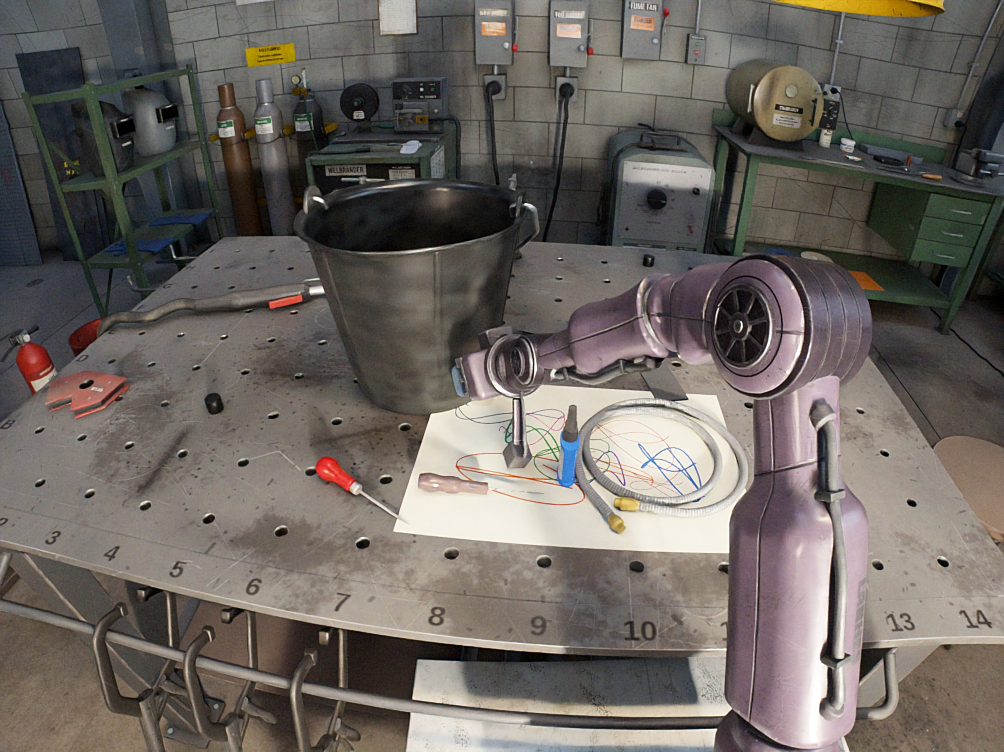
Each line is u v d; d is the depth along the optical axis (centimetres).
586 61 280.3
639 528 60.4
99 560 53.5
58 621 52.7
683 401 79.9
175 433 72.7
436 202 84.0
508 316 100.7
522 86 292.3
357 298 64.7
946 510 59.4
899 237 260.5
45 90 302.5
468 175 325.7
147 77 201.1
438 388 74.3
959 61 244.2
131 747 103.2
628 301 36.2
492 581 54.8
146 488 63.5
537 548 58.4
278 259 123.8
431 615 51.4
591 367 42.2
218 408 76.4
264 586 53.1
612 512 60.8
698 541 58.5
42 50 291.7
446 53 285.2
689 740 56.0
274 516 61.2
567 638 49.3
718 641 48.1
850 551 22.0
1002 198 223.1
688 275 30.4
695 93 282.4
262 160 309.6
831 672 21.5
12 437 70.0
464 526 60.9
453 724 58.9
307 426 74.8
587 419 76.5
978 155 221.8
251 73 297.6
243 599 51.5
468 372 61.0
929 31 238.7
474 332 71.2
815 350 22.3
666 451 71.0
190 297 108.5
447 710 48.7
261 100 291.1
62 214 341.8
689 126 293.7
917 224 242.5
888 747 102.4
